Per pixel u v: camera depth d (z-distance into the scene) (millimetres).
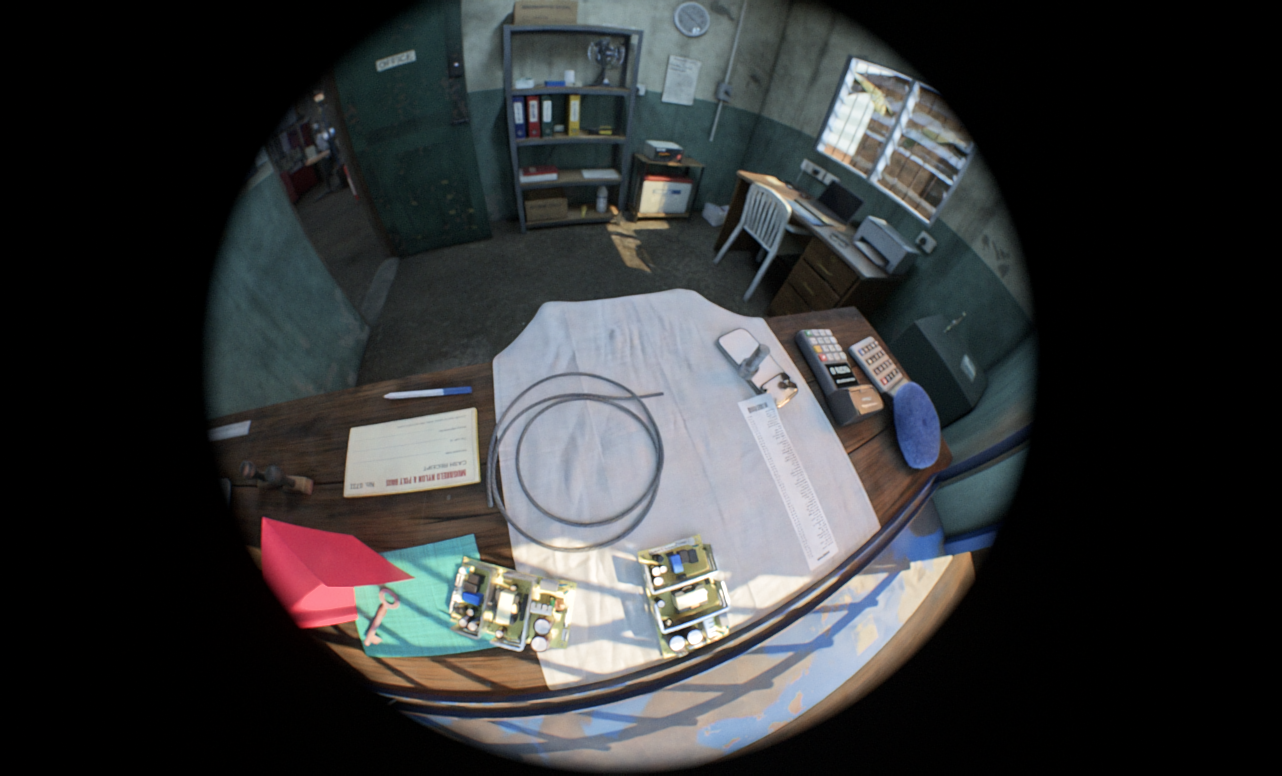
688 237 2501
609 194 2508
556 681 179
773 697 163
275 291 706
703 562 265
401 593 204
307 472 252
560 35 1231
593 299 1858
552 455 328
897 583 233
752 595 246
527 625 197
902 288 1353
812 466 345
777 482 329
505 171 2037
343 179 3014
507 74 1215
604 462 328
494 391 370
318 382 978
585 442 341
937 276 1090
